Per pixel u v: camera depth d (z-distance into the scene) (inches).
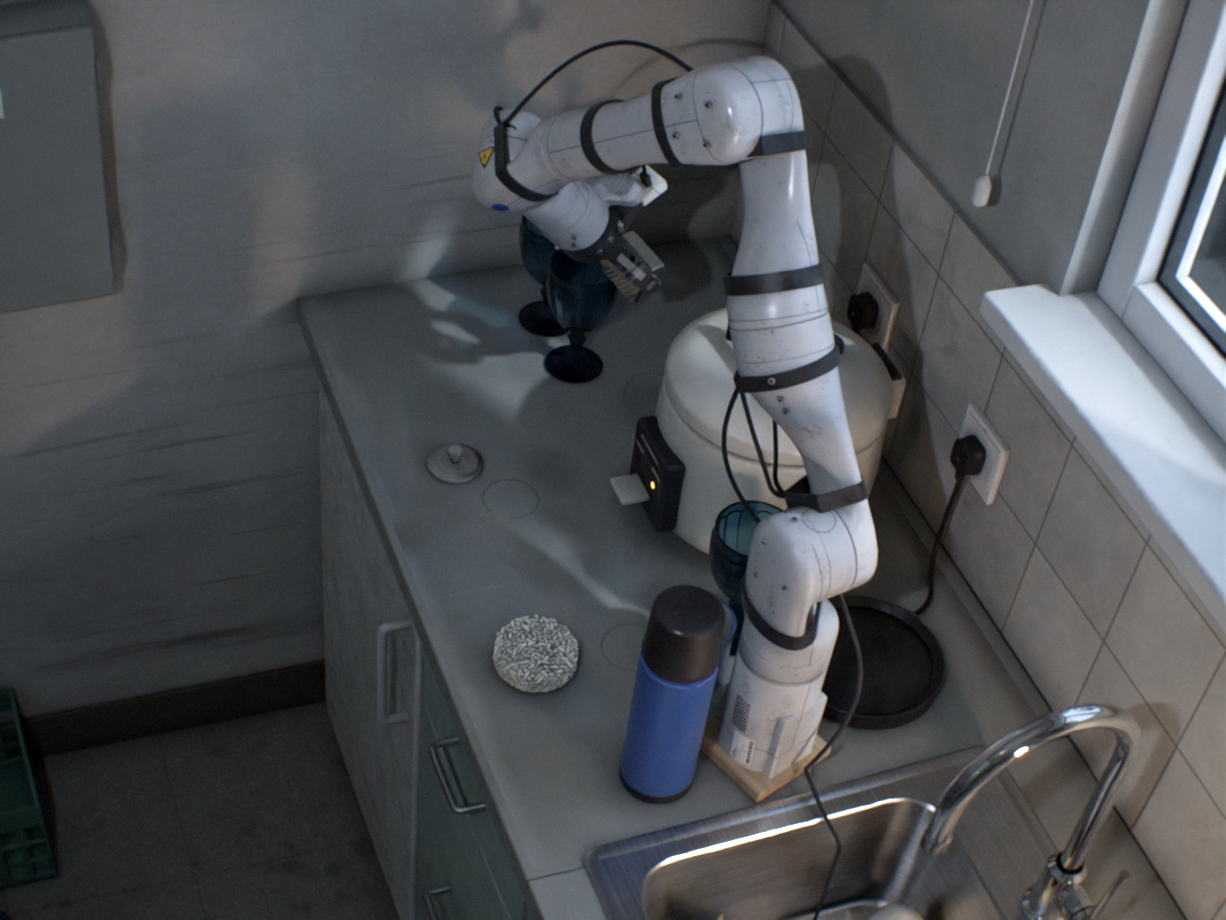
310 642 111.64
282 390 96.48
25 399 90.25
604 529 82.10
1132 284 69.15
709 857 69.79
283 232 89.21
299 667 112.47
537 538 81.24
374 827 104.32
